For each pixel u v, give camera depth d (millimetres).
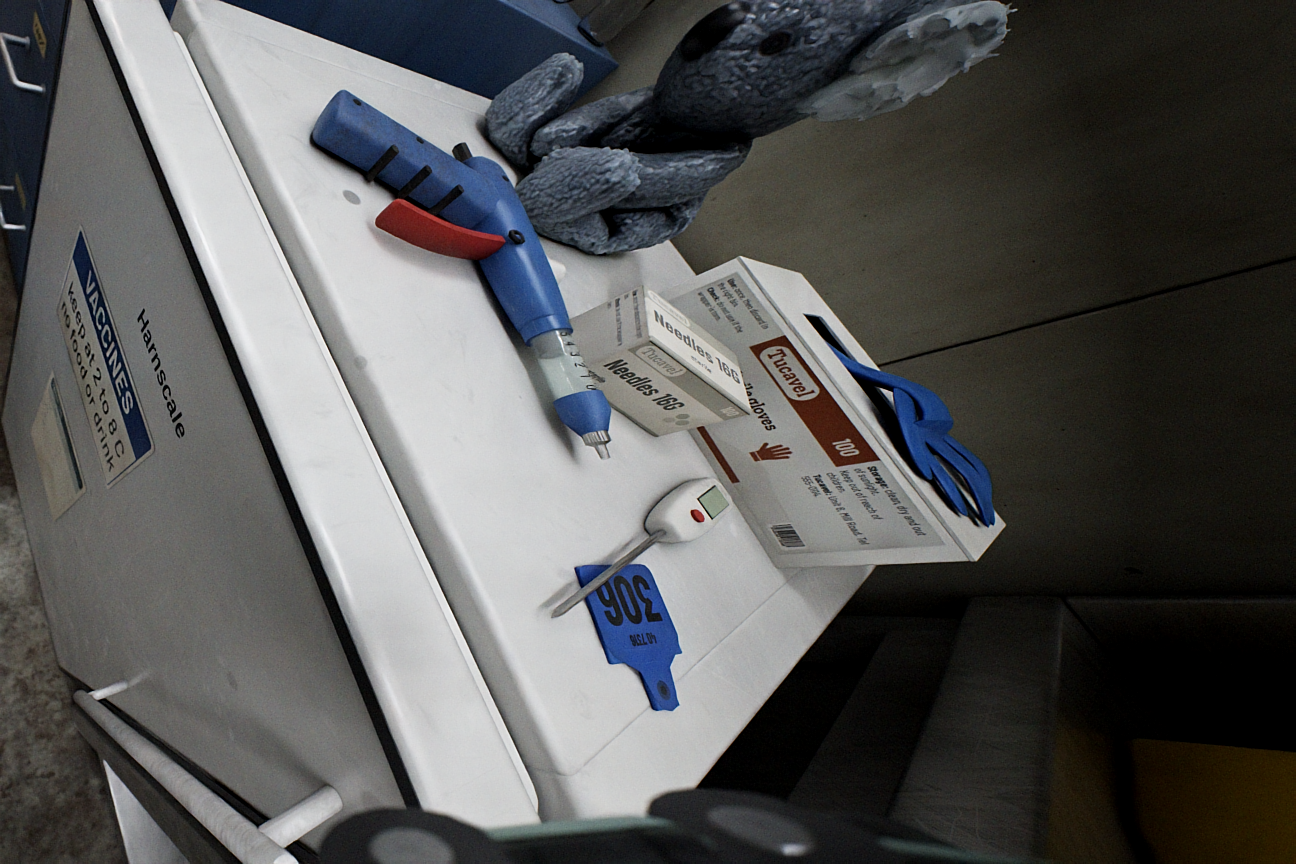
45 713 813
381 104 343
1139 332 320
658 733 197
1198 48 293
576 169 315
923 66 247
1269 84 279
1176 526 320
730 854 54
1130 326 322
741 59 280
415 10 401
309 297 243
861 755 272
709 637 239
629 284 397
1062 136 331
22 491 843
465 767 159
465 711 168
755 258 460
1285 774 228
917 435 261
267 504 193
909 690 315
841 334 325
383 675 163
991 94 350
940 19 234
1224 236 295
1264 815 213
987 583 383
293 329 213
